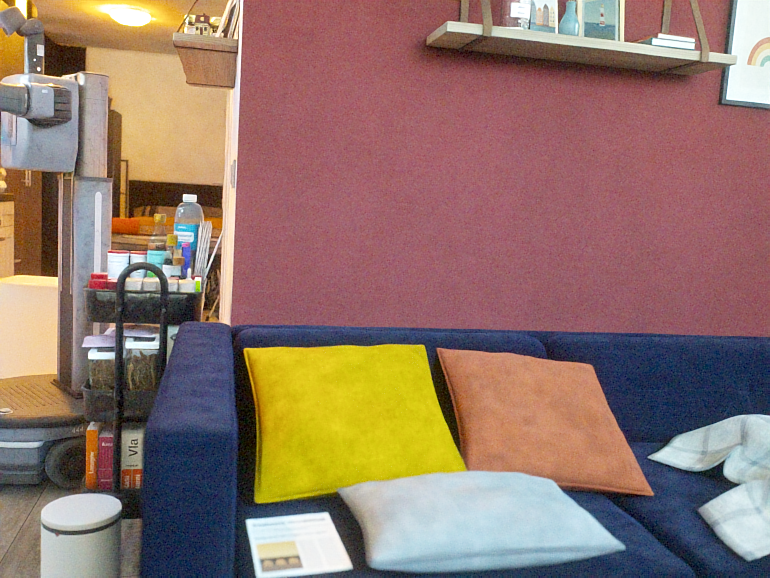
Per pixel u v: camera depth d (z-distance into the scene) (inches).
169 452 39.45
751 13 83.54
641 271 85.35
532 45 73.09
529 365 66.41
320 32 74.16
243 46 72.76
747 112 85.58
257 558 45.30
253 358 63.21
